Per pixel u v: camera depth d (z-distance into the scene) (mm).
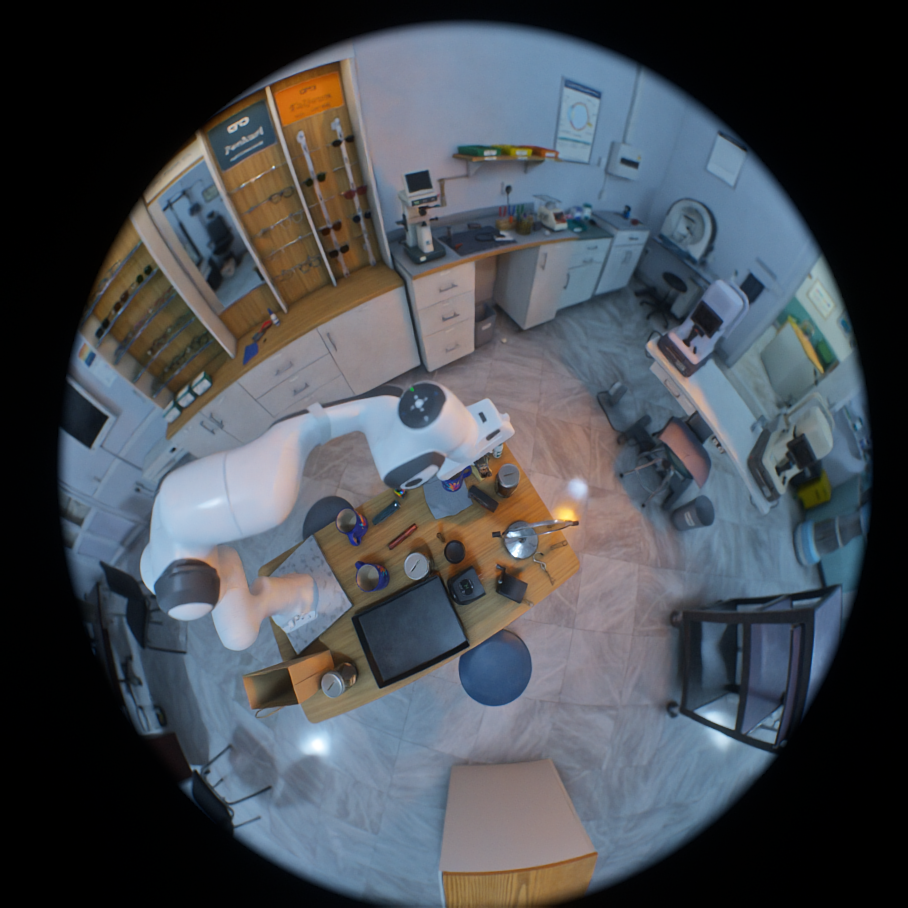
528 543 808
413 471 368
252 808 688
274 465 259
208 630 1271
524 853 412
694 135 861
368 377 1788
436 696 1219
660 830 591
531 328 2249
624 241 1824
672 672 1161
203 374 1037
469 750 1085
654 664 1202
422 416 319
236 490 221
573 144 1172
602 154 1285
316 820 776
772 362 2087
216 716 1003
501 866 360
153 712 798
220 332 1054
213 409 1152
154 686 938
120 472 1043
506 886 280
